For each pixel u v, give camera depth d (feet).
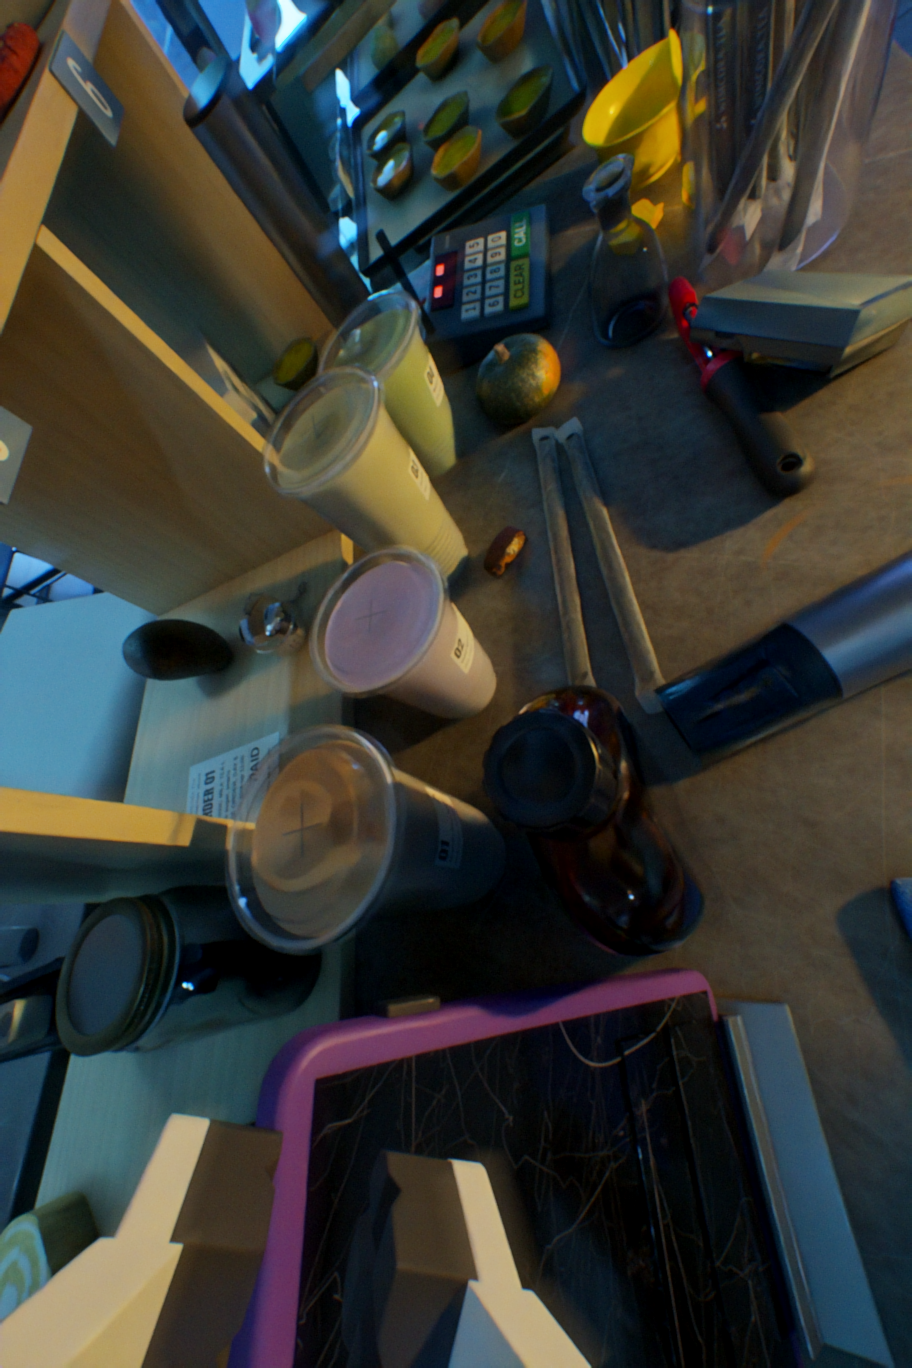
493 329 1.621
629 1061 0.647
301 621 1.541
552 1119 0.554
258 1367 0.355
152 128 1.655
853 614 0.815
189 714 1.767
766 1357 0.634
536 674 1.237
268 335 2.174
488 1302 0.185
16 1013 0.986
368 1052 0.455
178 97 1.604
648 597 1.164
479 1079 0.513
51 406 1.287
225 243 1.900
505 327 1.613
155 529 1.664
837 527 1.024
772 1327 0.657
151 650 1.617
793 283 1.105
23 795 0.735
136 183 1.758
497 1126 0.510
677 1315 0.570
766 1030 0.814
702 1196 0.652
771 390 1.188
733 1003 0.842
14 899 1.363
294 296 2.056
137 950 0.895
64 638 2.830
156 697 1.900
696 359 1.287
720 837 0.943
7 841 0.762
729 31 1.051
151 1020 0.885
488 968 1.065
